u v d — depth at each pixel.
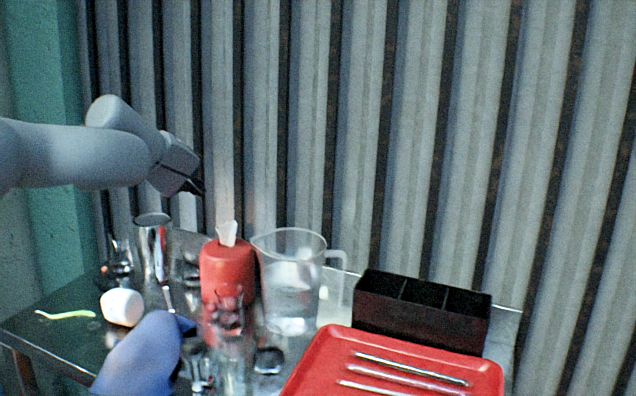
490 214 0.968
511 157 0.960
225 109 1.165
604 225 0.883
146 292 1.094
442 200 1.038
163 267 1.137
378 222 1.070
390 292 1.020
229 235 1.060
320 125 1.075
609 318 0.961
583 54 0.849
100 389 0.784
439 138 0.966
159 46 1.166
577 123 0.891
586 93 0.870
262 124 1.163
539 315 1.026
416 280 0.989
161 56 1.180
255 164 1.202
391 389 0.812
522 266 0.984
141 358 0.837
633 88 0.799
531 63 0.895
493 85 0.909
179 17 1.169
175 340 0.897
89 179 0.638
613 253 0.928
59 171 0.611
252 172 1.211
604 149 0.859
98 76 1.288
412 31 0.967
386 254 1.131
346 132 1.086
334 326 0.952
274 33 1.055
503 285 1.038
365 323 0.952
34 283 1.588
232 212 1.236
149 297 1.075
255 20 1.094
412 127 1.024
